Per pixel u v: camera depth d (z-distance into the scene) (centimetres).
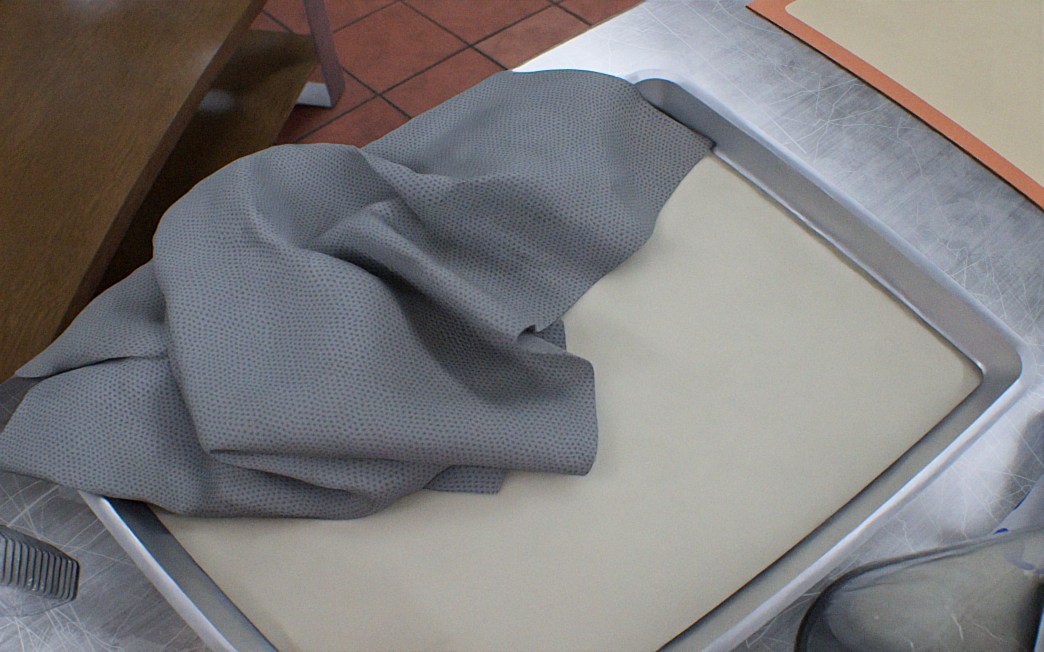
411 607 31.8
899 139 42.1
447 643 31.2
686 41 44.4
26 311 85.7
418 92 152.7
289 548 32.6
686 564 32.7
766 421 35.2
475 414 32.4
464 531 33.1
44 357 35.3
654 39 44.4
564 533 33.1
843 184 40.8
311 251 34.1
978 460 35.1
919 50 44.7
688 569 32.6
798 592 30.4
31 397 32.7
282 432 30.8
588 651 31.2
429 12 161.5
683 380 35.9
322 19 130.4
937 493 34.5
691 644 30.5
